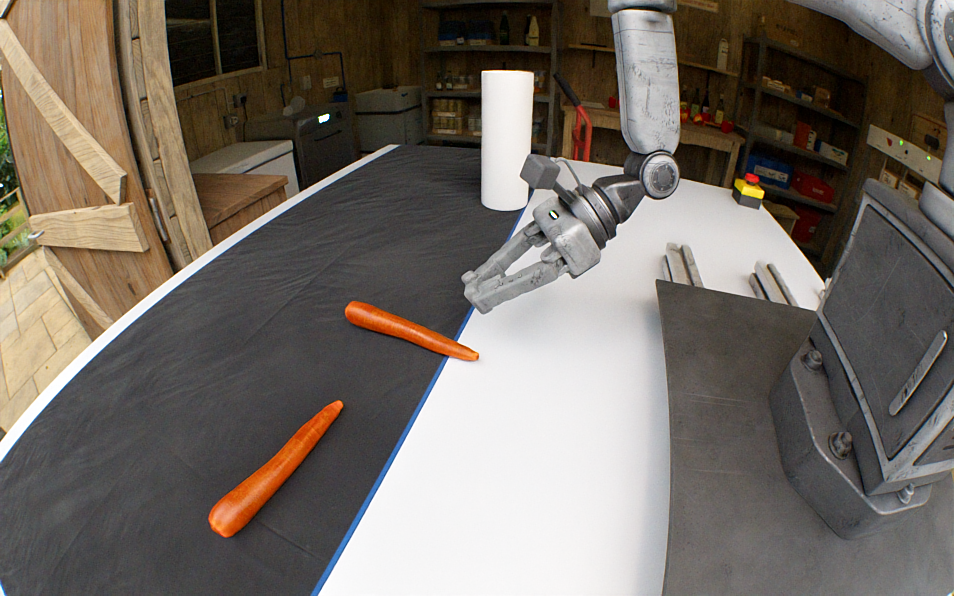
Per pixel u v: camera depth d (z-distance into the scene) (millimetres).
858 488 122
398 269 542
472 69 3044
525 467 283
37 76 337
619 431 306
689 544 170
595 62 2655
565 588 192
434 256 571
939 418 66
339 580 196
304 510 242
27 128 428
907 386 101
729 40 2100
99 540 156
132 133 495
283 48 2087
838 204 1957
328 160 2082
